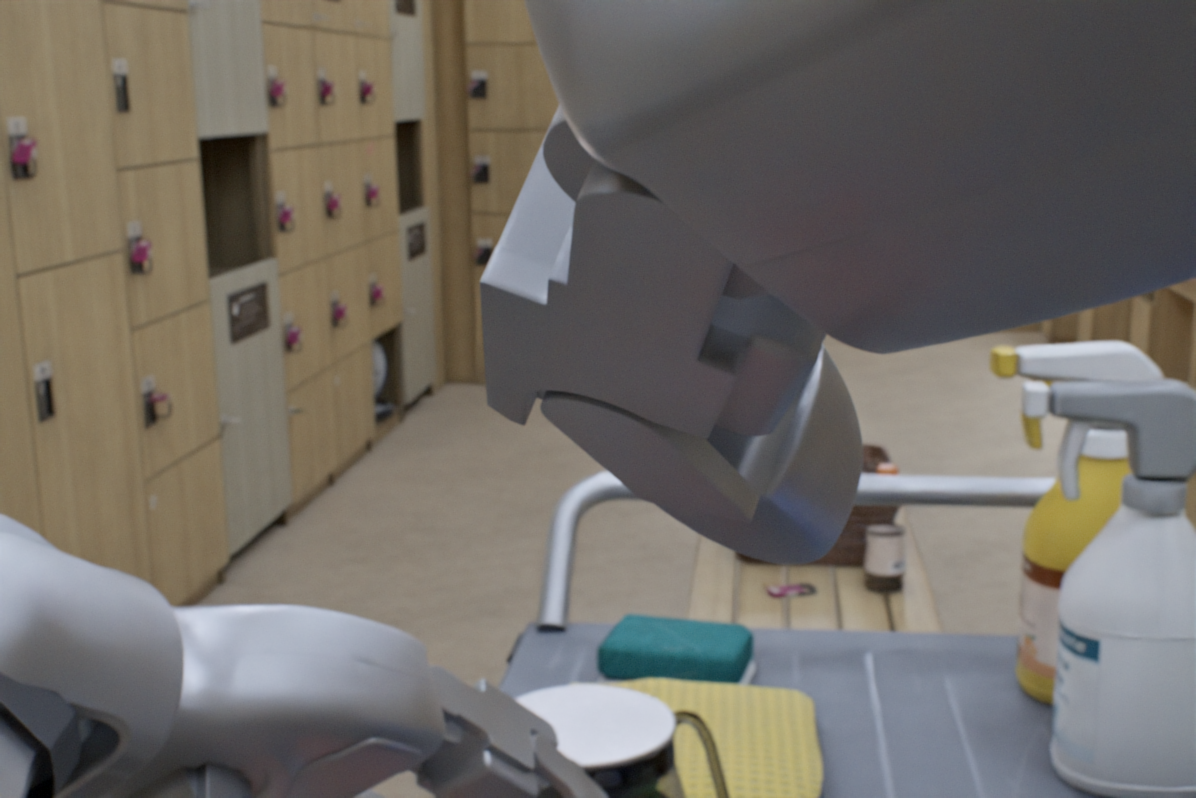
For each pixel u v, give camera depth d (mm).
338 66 4609
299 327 4135
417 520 4268
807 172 76
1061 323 6908
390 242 5253
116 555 3083
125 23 3104
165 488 3326
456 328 6220
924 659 1002
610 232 96
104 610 300
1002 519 4228
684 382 117
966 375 6337
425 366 5805
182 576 3429
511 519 4269
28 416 2714
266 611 344
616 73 77
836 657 1007
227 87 3679
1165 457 779
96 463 2987
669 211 90
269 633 339
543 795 421
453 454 5040
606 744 596
